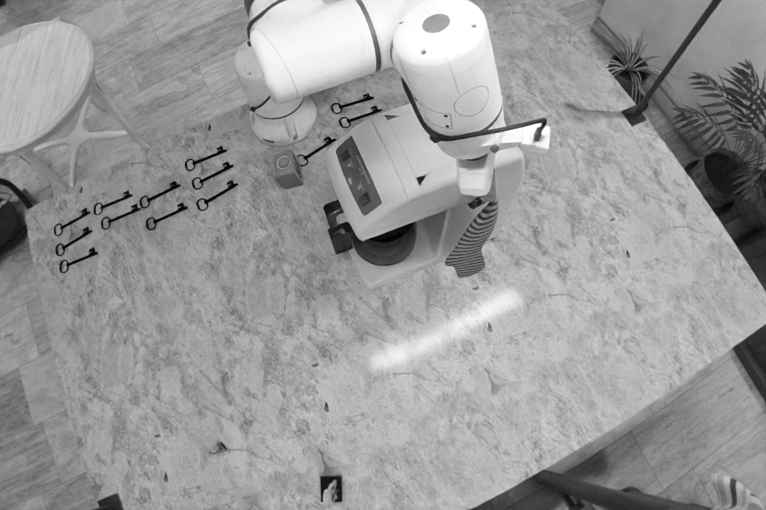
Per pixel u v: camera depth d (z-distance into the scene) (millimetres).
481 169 659
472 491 1089
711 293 1234
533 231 1298
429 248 1237
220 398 1164
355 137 914
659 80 1237
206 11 2689
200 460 1114
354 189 910
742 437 1878
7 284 2144
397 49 480
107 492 1083
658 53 2260
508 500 1832
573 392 1159
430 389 1169
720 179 1884
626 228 1299
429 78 482
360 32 540
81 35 1819
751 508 1130
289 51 529
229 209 1328
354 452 1122
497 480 1096
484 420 1143
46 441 1902
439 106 524
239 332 1218
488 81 508
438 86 491
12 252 2200
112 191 1355
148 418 1146
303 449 1125
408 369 1185
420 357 1194
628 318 1217
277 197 1338
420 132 884
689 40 1079
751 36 1750
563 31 1533
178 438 1131
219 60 2554
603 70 1479
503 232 1298
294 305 1239
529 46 1509
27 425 1924
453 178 866
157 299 1247
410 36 473
